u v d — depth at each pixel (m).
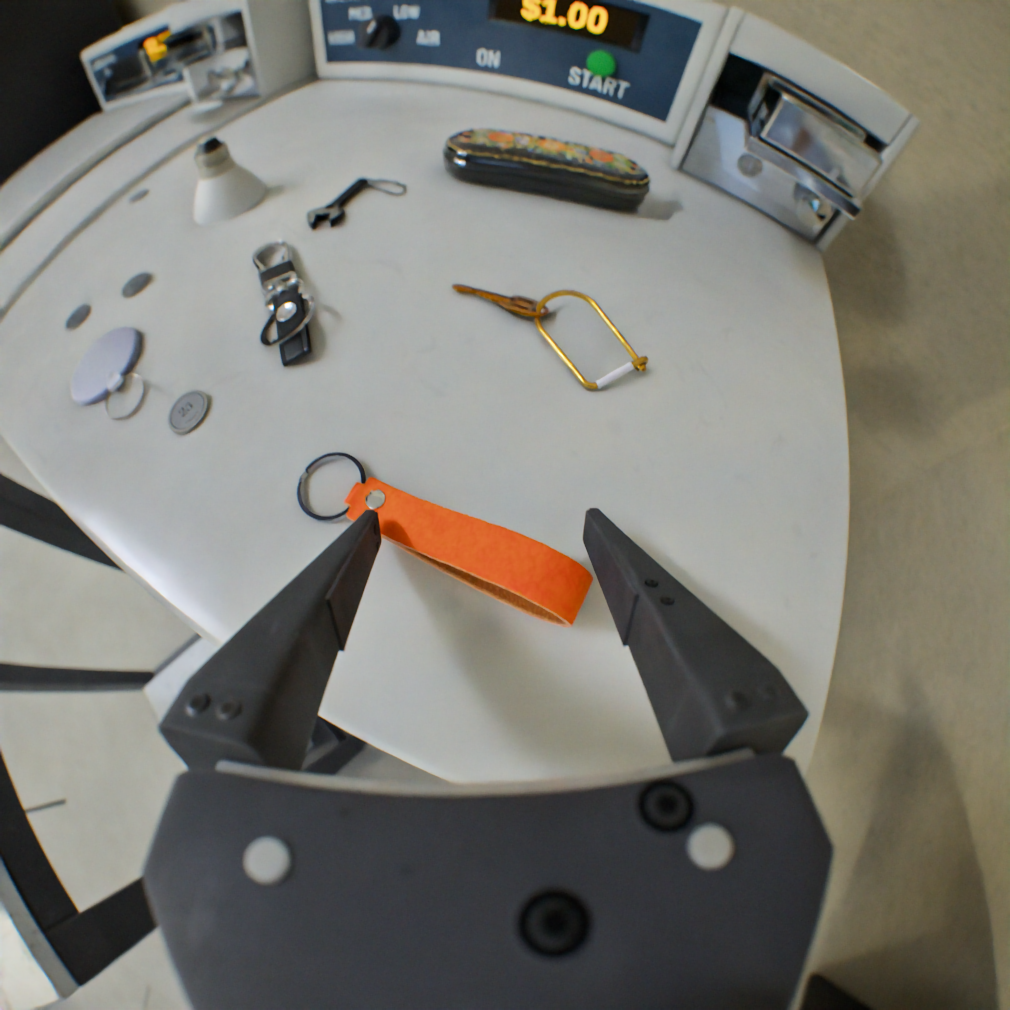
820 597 0.164
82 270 0.186
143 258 0.192
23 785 0.599
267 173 0.233
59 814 0.612
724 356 0.205
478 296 0.197
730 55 0.244
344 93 0.310
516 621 0.146
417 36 0.269
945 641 0.518
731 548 0.166
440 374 0.177
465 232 0.216
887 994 0.203
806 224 0.258
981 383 0.459
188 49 0.196
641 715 0.139
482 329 0.189
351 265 0.197
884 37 0.158
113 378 0.152
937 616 0.561
